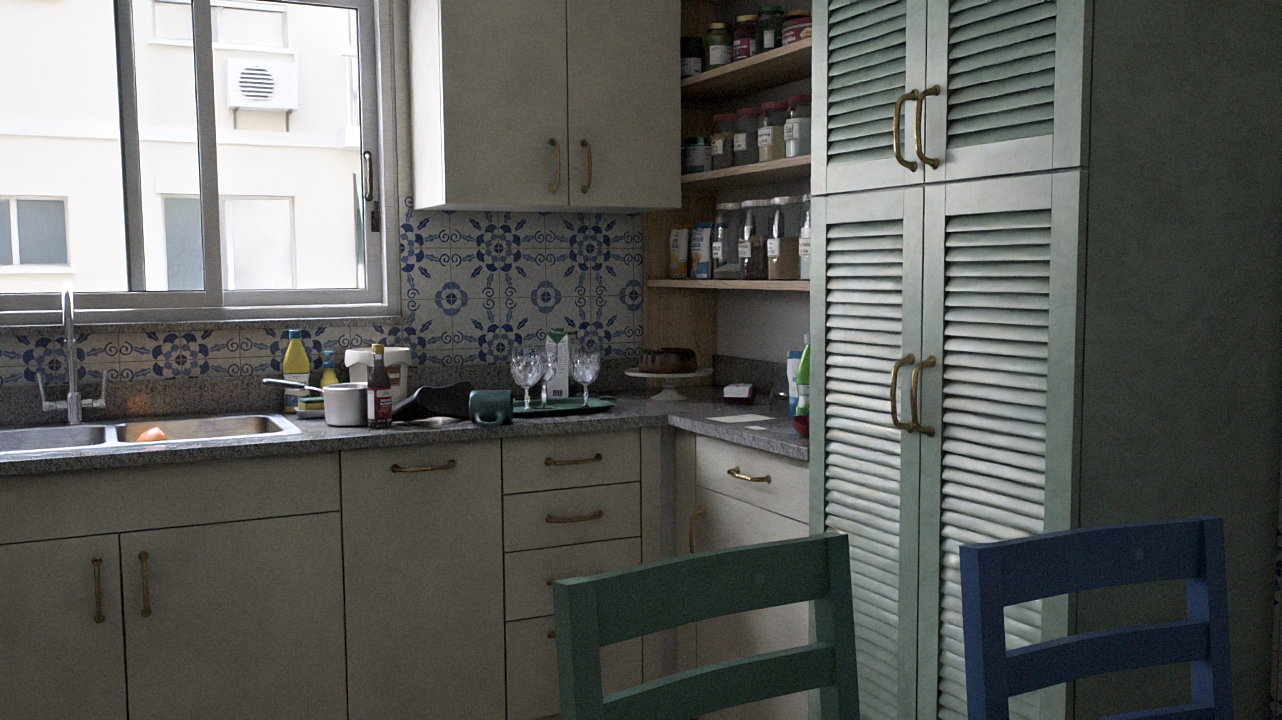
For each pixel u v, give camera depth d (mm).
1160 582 1851
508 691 2879
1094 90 1701
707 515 2887
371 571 2699
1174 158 1788
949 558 2017
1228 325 1875
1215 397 1875
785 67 3000
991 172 1869
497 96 3002
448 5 2925
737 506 2748
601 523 2959
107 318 2933
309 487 2619
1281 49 1880
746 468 2701
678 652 3071
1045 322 1782
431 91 3022
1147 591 1839
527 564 2875
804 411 2664
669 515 3070
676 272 3510
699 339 3679
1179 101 1783
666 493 3060
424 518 2746
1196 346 1845
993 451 1906
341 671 2686
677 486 3030
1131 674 1838
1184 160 1798
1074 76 1704
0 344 2826
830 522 2336
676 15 3216
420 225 3270
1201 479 1876
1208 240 1838
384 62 3195
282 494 2593
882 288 2145
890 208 2109
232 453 2500
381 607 2716
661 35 3200
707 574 1317
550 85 3065
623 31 3147
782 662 1361
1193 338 1840
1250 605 1957
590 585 1206
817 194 2318
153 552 2481
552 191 3088
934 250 2004
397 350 3189
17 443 2752
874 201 2151
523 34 3020
